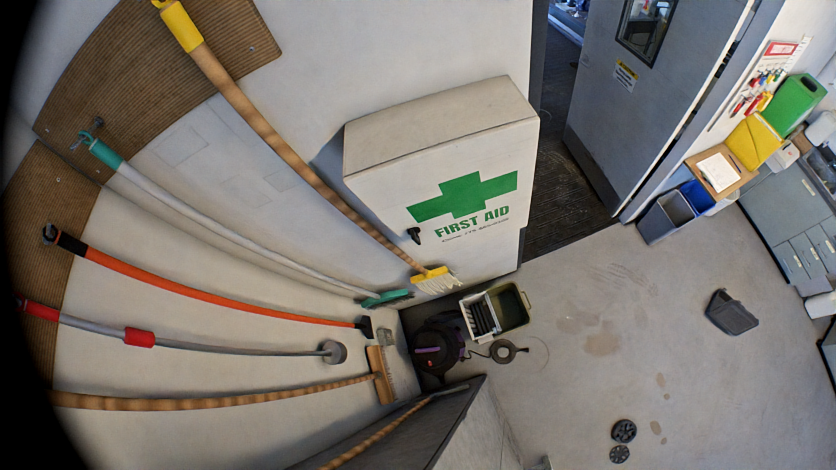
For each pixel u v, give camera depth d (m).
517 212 0.631
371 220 0.663
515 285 1.538
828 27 0.649
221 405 0.244
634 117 1.440
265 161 0.370
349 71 0.327
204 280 0.387
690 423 1.158
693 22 0.809
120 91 0.116
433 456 0.391
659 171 1.454
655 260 1.877
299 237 0.590
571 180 2.313
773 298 1.561
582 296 1.765
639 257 1.900
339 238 0.672
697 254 1.873
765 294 1.595
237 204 0.404
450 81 0.418
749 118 1.131
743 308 1.297
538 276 1.861
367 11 0.269
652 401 1.301
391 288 1.214
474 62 0.404
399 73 0.367
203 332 0.324
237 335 0.423
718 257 1.838
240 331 0.439
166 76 0.159
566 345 1.581
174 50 0.148
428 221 0.506
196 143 0.263
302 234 0.585
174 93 0.181
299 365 0.596
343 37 0.282
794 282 1.476
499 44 0.391
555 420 1.299
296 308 0.720
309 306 0.798
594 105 1.812
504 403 1.378
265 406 0.385
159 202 0.276
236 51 0.205
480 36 0.367
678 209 1.738
